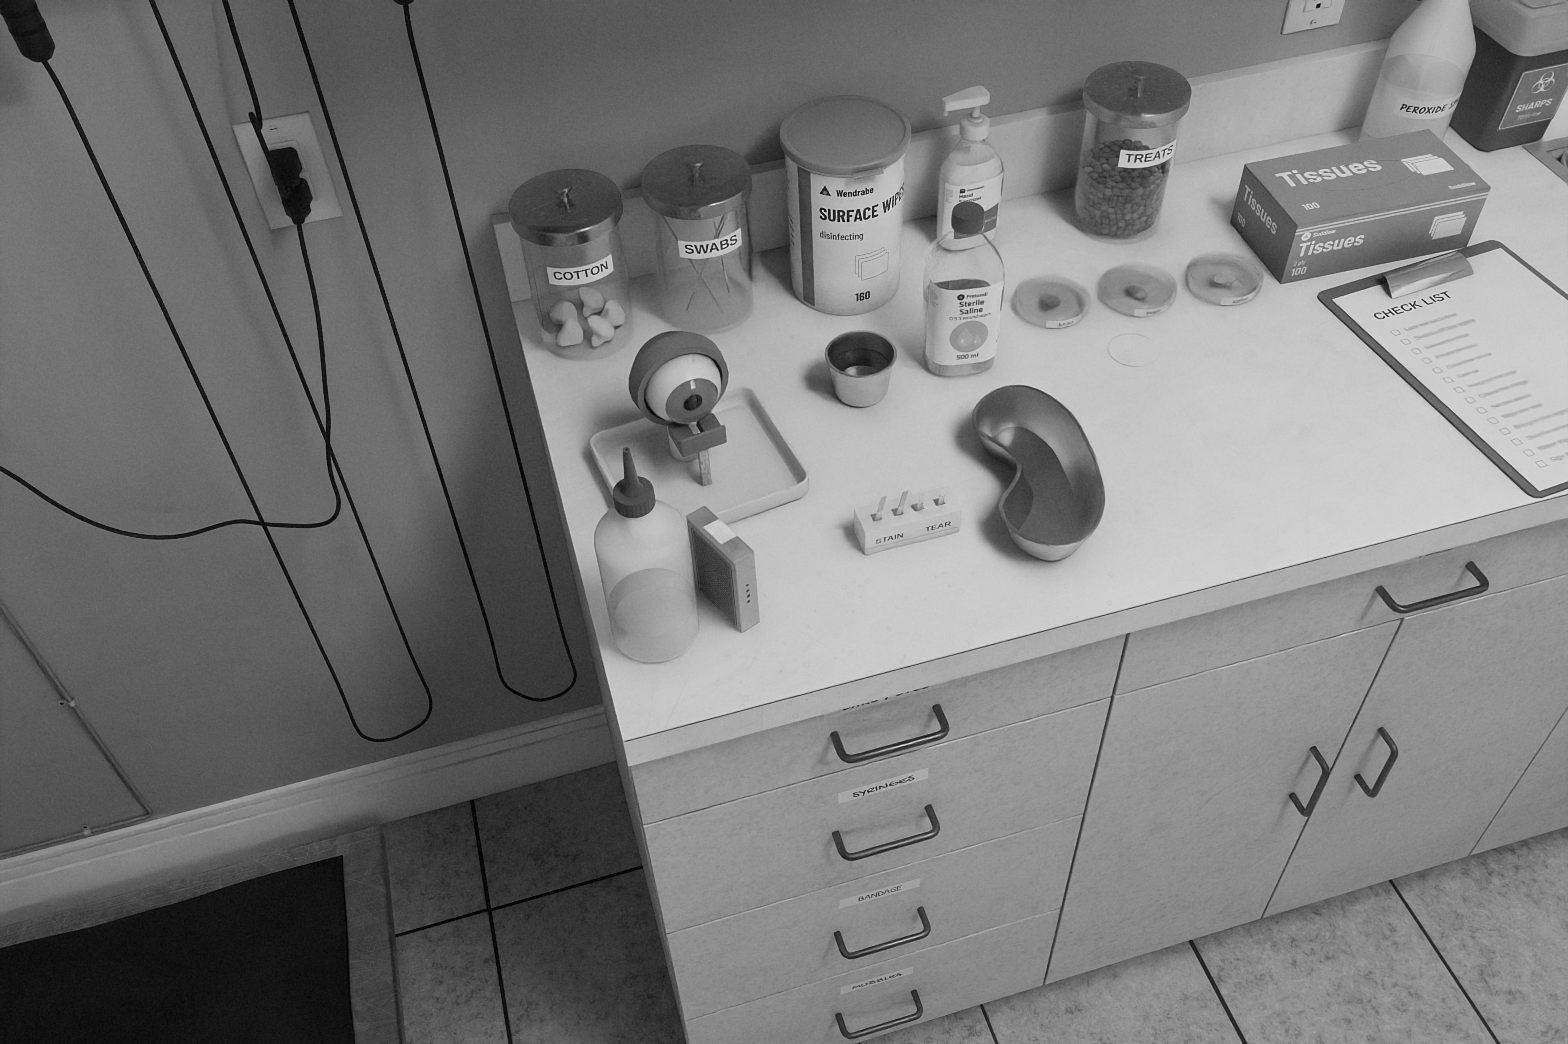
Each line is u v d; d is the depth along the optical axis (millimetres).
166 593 1657
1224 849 1641
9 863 1917
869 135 1342
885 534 1207
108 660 1708
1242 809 1576
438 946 1957
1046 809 1438
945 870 1471
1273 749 1489
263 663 1790
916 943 1581
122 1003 1867
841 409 1350
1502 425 1297
